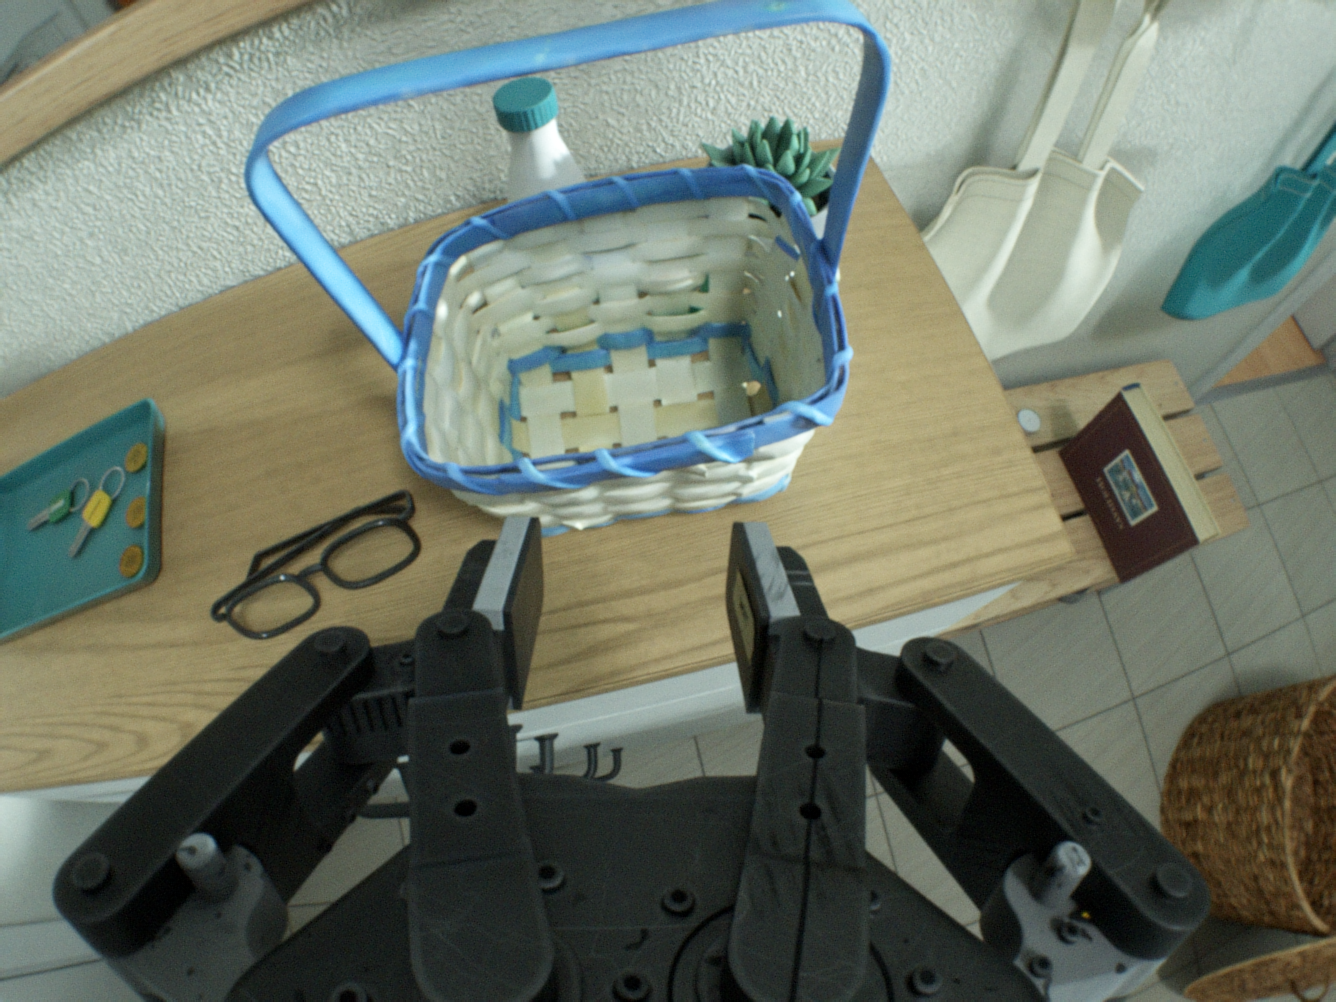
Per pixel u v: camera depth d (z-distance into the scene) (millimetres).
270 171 179
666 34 158
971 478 355
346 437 384
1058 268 550
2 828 692
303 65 313
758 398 371
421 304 277
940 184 539
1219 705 1134
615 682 328
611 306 346
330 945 53
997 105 454
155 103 293
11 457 405
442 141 400
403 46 325
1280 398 1406
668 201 303
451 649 95
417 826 61
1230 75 416
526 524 133
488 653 95
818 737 76
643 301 347
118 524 372
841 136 471
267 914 63
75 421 410
